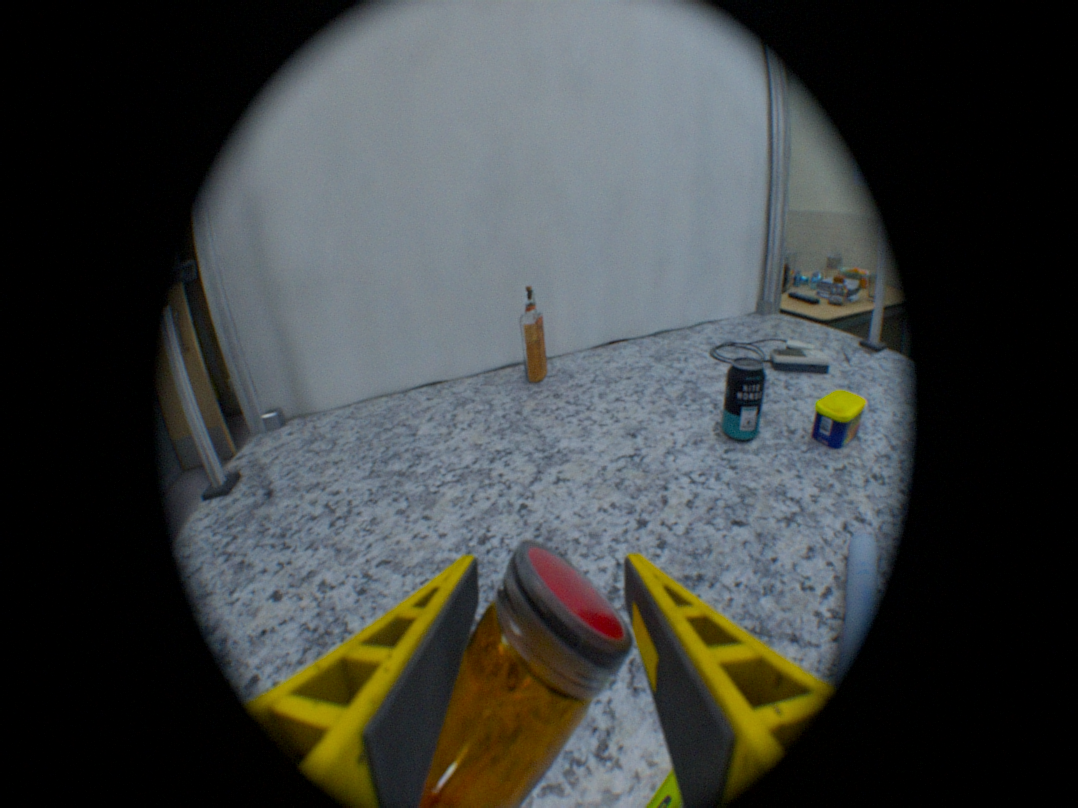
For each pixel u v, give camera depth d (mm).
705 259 1009
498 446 594
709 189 938
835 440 456
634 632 82
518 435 618
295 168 657
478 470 541
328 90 626
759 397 482
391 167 723
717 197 949
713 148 899
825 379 649
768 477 438
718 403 625
